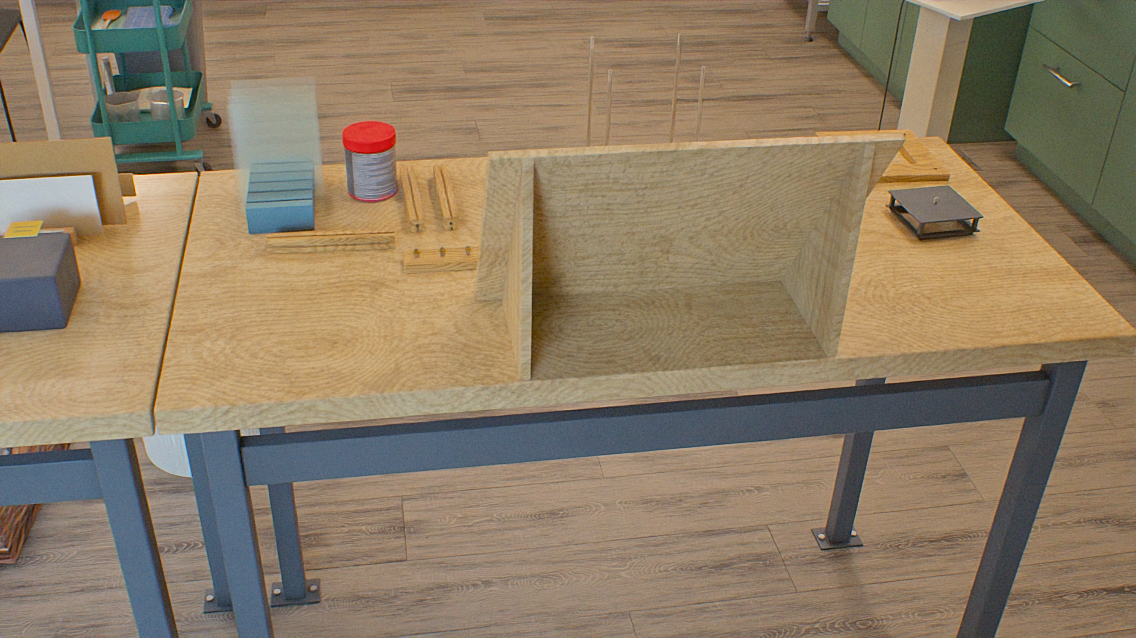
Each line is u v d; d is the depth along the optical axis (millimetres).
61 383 1317
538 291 1482
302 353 1379
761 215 1372
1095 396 2806
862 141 1249
